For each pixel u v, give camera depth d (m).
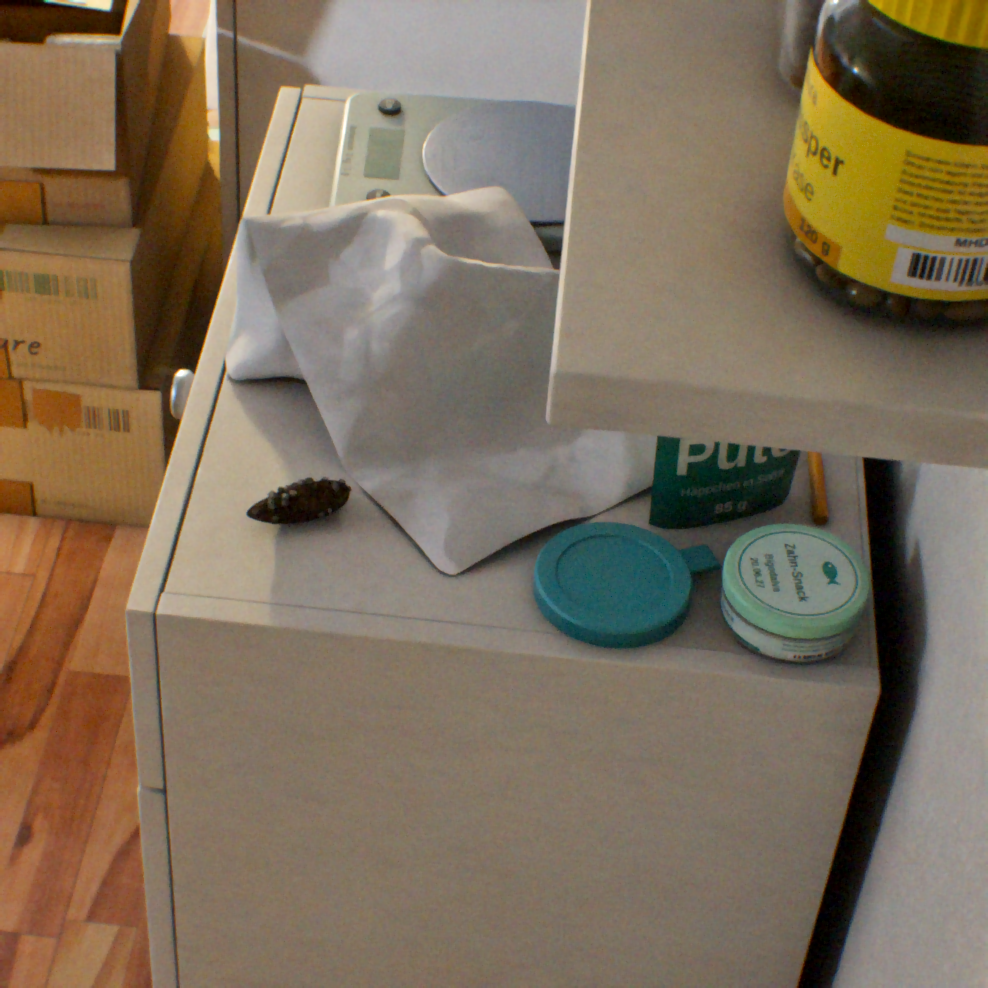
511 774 1.092
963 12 0.488
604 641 1.033
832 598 1.028
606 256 0.563
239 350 1.172
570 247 0.565
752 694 1.036
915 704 1.040
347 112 1.349
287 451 1.128
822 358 0.536
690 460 1.070
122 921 1.854
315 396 1.115
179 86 2.210
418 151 1.321
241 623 1.032
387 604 1.048
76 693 2.047
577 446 1.139
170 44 2.271
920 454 0.533
